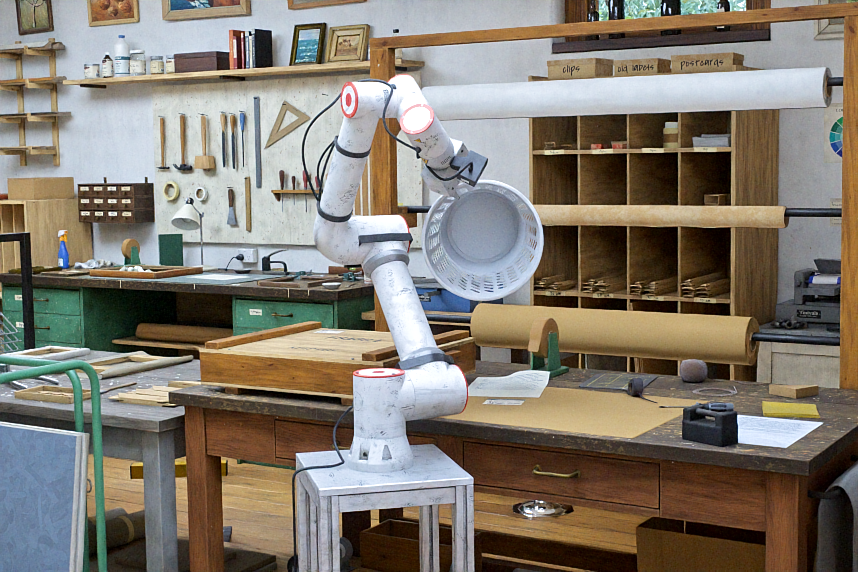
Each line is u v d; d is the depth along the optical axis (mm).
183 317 7616
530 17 6323
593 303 5767
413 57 6692
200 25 7416
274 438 3460
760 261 5558
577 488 3000
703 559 3300
